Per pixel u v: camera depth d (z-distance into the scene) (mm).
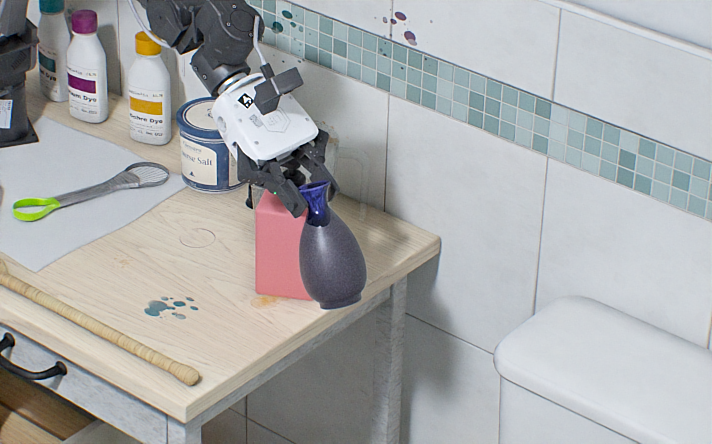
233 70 2388
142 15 2866
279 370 2502
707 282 2377
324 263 2345
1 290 2504
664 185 2362
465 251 2623
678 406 2298
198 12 2374
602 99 2373
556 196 2481
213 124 2686
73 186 2728
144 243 2606
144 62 2770
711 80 2259
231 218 2665
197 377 2330
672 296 2421
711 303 2385
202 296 2501
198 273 2546
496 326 2640
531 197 2509
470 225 2599
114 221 2650
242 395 2455
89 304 2481
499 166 2525
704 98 2275
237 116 2359
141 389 2346
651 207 2388
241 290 2514
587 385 2333
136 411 2424
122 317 2457
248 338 2423
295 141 2371
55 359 2496
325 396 2931
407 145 2618
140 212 2671
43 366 2520
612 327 2435
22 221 2647
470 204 2584
